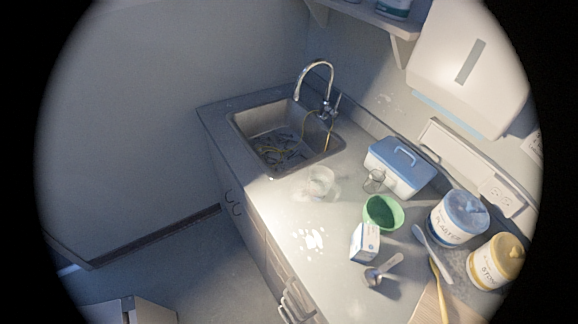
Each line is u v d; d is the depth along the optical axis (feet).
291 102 3.416
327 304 1.620
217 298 4.062
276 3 2.759
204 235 4.872
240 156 2.548
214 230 4.970
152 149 3.218
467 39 1.355
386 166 2.274
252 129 3.407
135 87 2.509
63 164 2.520
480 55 1.326
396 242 1.992
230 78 3.168
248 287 4.249
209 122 2.903
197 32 2.495
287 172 2.434
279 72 3.574
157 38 2.293
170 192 4.021
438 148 2.202
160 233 4.600
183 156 3.643
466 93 1.514
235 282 4.289
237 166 2.446
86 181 2.887
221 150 2.587
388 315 1.582
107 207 3.400
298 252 1.875
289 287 1.933
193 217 4.881
